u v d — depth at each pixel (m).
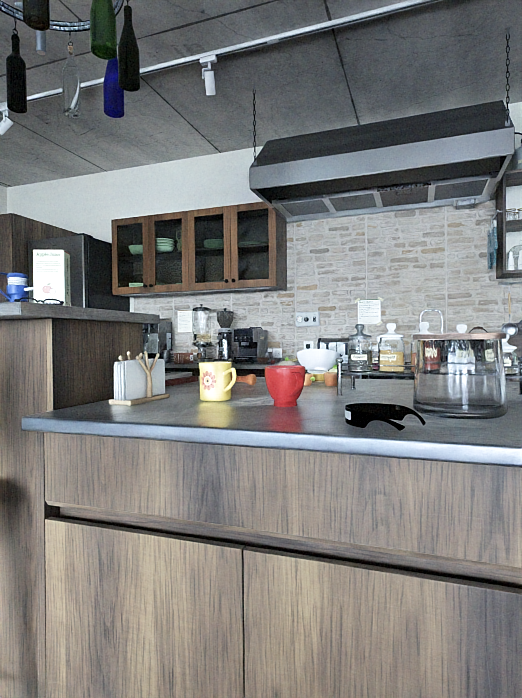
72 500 0.965
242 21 2.451
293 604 0.801
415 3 2.313
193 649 0.870
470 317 3.441
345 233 3.753
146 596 0.905
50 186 4.806
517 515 0.682
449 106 3.368
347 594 0.769
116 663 0.930
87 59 2.766
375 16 2.399
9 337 1.138
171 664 0.887
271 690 0.817
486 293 3.404
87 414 1.001
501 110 2.735
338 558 0.818
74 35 2.553
